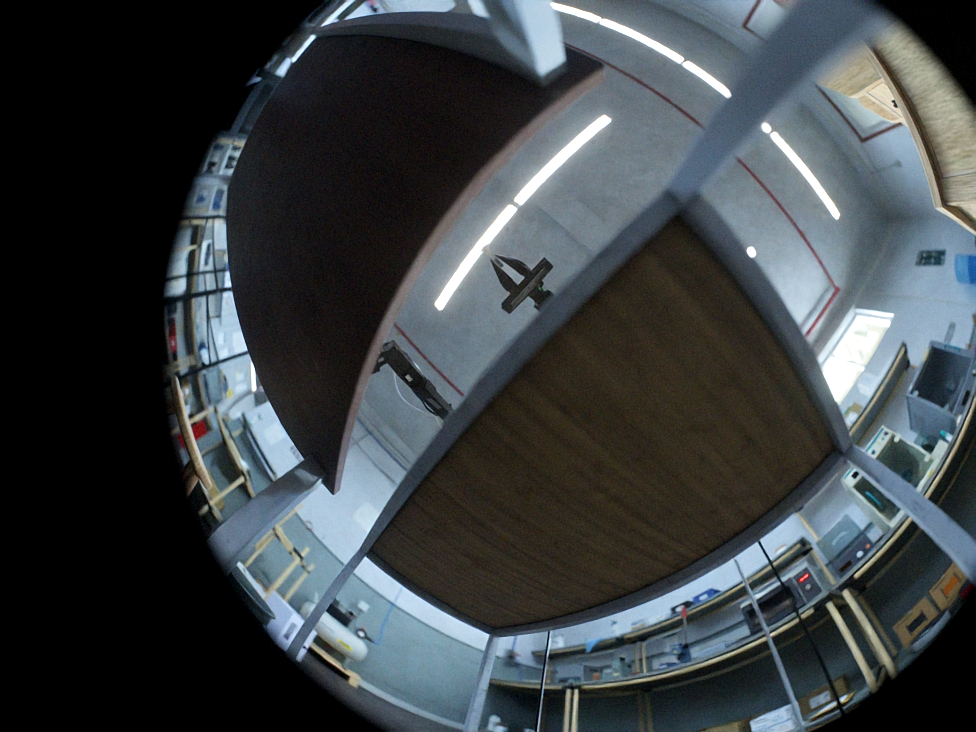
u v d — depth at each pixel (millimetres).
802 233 2085
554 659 1497
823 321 2383
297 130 132
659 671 605
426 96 159
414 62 141
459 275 2076
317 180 169
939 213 1044
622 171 2112
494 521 310
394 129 166
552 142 2042
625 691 726
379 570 1275
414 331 2413
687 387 266
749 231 2210
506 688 899
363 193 181
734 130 92
